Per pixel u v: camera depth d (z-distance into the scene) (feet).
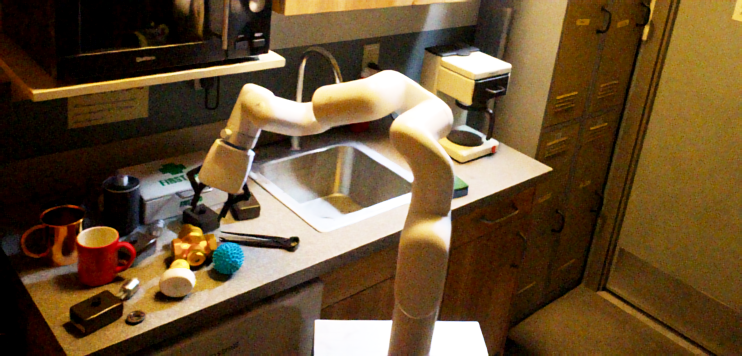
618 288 10.455
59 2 4.039
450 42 8.652
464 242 6.910
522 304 9.449
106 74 4.379
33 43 4.395
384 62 7.922
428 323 4.657
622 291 10.412
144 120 6.018
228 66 4.991
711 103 9.082
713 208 9.244
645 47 9.437
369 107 4.403
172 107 6.171
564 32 7.957
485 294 7.562
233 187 5.053
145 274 4.835
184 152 6.379
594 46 8.567
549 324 9.652
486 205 6.731
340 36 7.319
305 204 7.103
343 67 7.492
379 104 4.418
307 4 5.634
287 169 6.839
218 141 5.054
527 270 9.228
